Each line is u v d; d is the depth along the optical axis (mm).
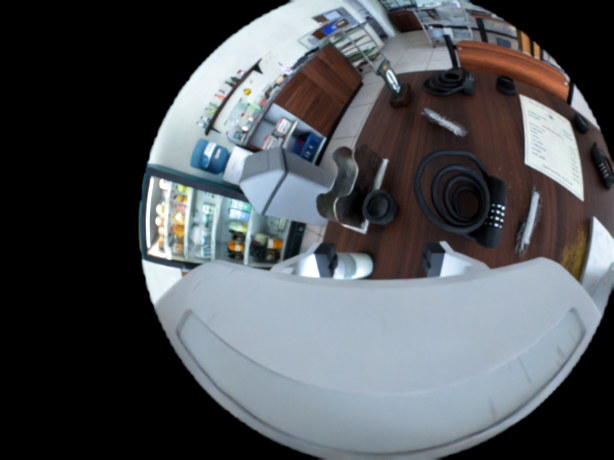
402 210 236
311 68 867
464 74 180
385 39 1883
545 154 124
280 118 1085
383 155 268
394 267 228
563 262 99
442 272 85
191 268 444
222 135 744
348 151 235
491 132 178
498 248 162
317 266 85
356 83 1417
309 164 1065
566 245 99
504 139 166
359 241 263
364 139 298
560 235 108
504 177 167
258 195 709
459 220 165
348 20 867
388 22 1288
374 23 1324
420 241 216
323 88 1123
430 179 221
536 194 129
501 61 131
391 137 266
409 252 221
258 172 645
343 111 1541
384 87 307
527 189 146
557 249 109
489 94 176
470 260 70
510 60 104
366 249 255
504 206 147
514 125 154
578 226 85
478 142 189
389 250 236
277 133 1118
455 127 201
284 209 924
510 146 161
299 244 1434
